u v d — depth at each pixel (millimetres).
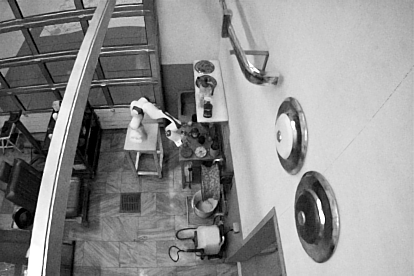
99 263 3081
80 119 631
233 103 2394
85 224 3248
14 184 2550
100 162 3870
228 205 2873
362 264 608
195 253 3254
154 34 2707
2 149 3855
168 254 3223
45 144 3017
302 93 986
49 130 3132
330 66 767
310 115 930
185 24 2754
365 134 618
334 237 740
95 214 3433
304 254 979
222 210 3364
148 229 3383
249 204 1911
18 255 2250
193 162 3619
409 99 458
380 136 559
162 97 3584
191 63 3248
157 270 3101
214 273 3124
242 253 2528
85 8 2389
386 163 539
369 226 594
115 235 3302
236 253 2482
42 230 431
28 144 3947
